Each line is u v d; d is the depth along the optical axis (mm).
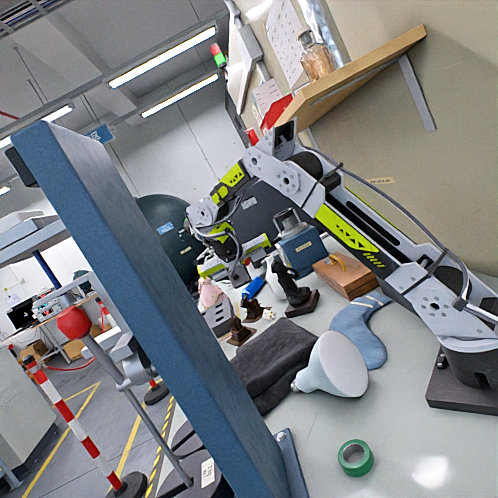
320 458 470
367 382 547
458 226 675
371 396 528
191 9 3995
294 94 734
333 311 841
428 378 505
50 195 293
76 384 4013
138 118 5460
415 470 392
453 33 466
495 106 461
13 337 4987
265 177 524
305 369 596
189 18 4160
